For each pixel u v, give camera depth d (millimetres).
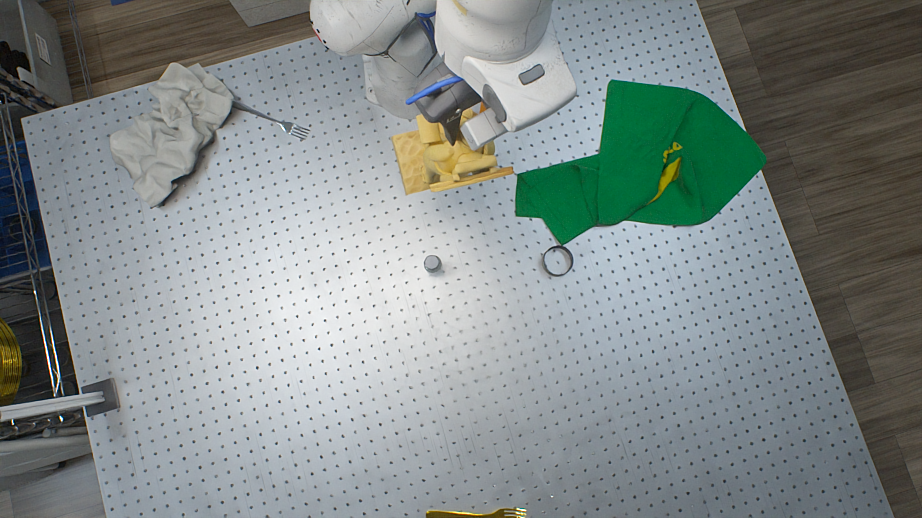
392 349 1124
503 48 419
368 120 1185
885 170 2052
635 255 1155
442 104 514
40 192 1156
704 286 1148
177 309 1129
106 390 1095
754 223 1167
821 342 1136
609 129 1187
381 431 1103
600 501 1091
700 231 1172
